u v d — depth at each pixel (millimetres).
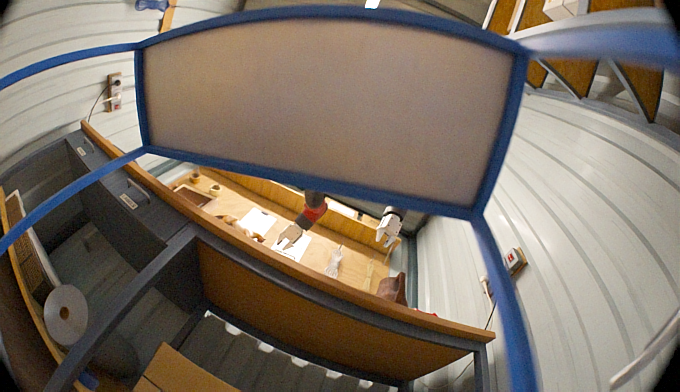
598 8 145
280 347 900
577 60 459
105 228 773
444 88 363
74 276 654
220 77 457
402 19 307
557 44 162
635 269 195
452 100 369
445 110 381
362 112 424
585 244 443
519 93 302
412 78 371
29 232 293
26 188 411
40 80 338
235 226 788
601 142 443
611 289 266
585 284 371
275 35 389
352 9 317
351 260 1676
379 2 1319
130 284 402
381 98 403
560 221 602
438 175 439
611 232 333
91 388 155
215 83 466
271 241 1558
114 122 1014
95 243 888
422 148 425
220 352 850
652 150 191
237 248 658
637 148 264
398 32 339
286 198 1858
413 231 2187
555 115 771
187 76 474
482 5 1171
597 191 442
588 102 470
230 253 632
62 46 383
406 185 467
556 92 683
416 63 357
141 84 508
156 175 1595
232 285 789
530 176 887
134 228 601
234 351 875
